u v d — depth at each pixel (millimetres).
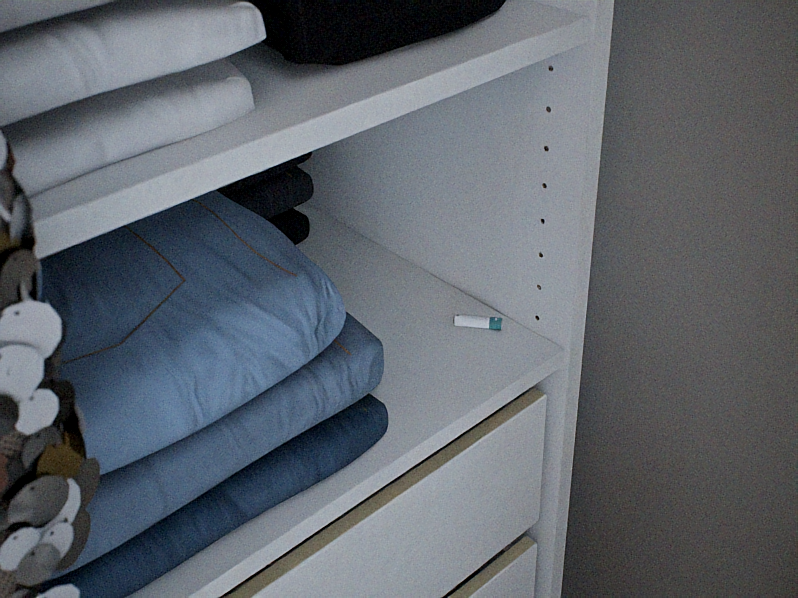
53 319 368
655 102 800
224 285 601
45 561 407
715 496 935
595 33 635
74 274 611
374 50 567
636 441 993
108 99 477
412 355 792
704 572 994
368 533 713
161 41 444
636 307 914
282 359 599
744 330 825
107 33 430
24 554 398
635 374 953
